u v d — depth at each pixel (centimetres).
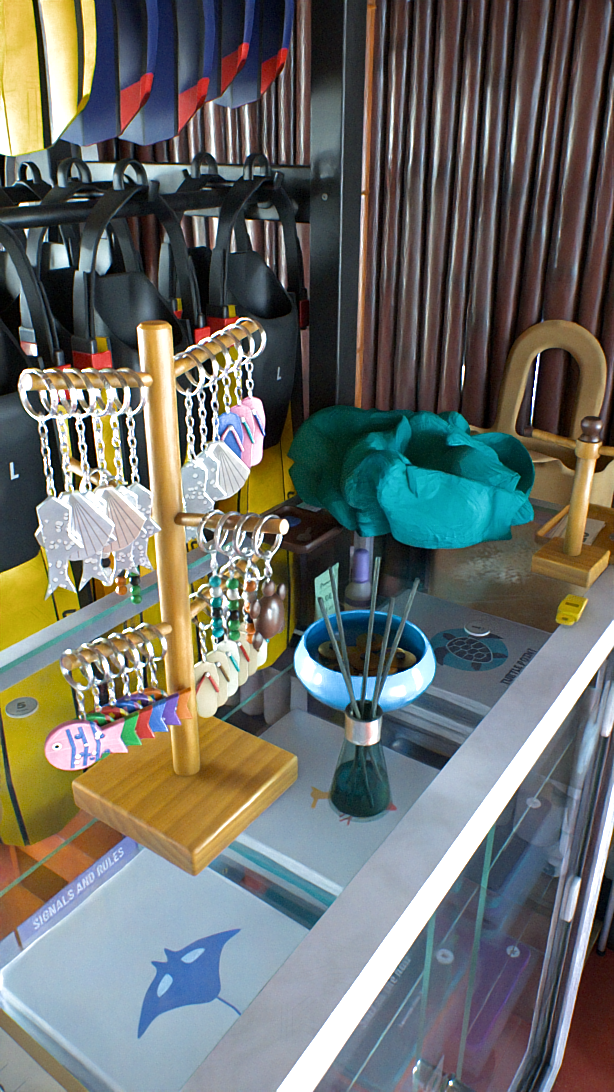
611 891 157.3
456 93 125.2
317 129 103.1
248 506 118.9
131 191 85.7
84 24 71.8
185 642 51.6
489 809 58.1
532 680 69.9
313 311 112.9
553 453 132.2
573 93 115.7
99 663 48.1
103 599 82.0
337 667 66.2
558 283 125.6
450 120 126.8
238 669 57.8
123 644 47.6
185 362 46.0
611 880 159.8
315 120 102.8
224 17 91.1
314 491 100.4
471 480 89.4
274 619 46.0
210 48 85.3
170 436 45.7
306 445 101.8
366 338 148.3
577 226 121.6
